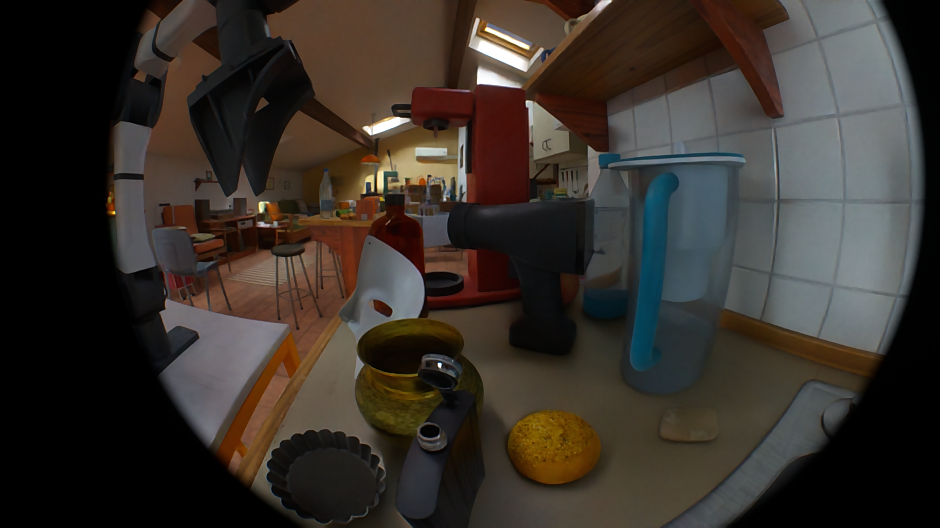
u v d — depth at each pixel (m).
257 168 0.173
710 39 0.287
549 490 0.100
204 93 0.093
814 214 0.180
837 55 0.123
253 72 0.123
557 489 0.100
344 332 0.305
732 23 0.187
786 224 0.220
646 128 0.492
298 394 0.154
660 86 0.444
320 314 1.669
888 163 0.076
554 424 0.146
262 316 1.377
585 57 0.401
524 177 0.501
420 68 3.420
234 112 0.120
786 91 0.210
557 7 0.596
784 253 0.217
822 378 0.093
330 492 0.060
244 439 0.304
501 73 3.447
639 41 0.332
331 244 1.385
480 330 0.363
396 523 0.054
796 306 0.183
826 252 0.156
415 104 0.439
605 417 0.176
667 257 0.218
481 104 0.474
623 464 0.115
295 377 0.177
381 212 1.955
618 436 0.148
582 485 0.101
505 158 0.488
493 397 0.216
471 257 0.515
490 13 2.380
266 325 0.300
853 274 0.112
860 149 0.115
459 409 0.109
